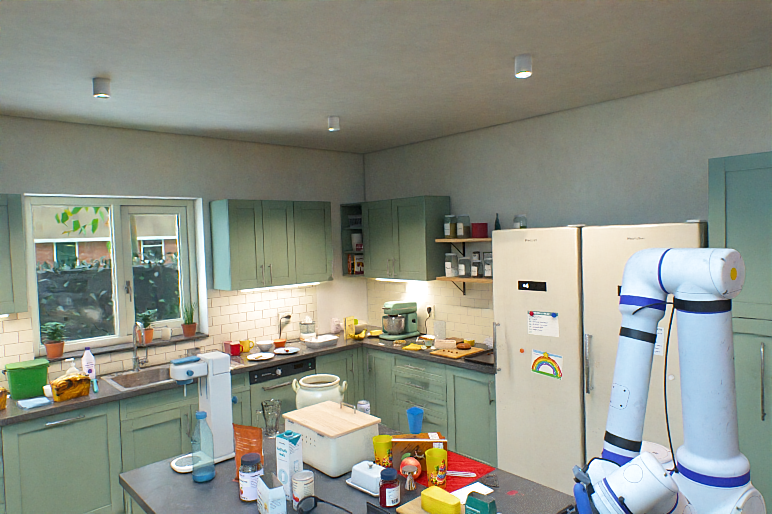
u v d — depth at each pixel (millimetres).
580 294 3071
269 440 2436
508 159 4118
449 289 4630
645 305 1357
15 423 2945
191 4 1888
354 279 5346
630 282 1396
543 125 3879
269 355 4162
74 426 3146
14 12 1915
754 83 2919
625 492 1179
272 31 2154
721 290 1223
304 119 3766
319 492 1925
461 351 4046
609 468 1350
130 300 4033
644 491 1164
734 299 2514
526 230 3281
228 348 4320
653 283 1356
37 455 3023
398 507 1771
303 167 4919
